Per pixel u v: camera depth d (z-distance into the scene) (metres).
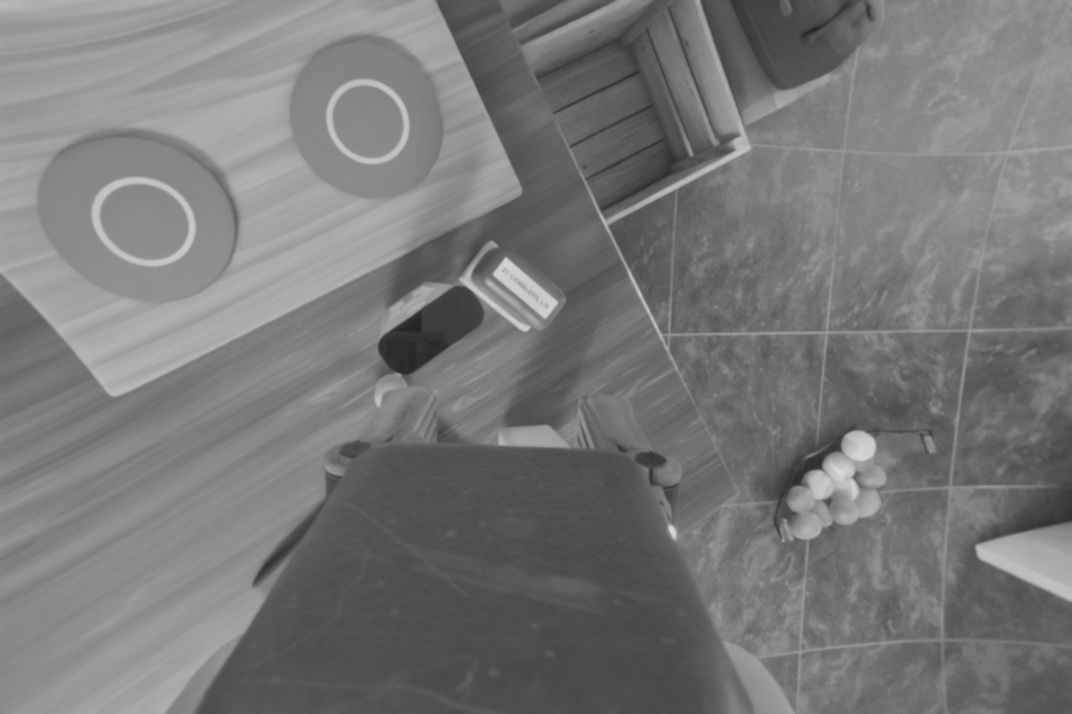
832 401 1.383
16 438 0.330
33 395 0.329
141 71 0.303
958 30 1.309
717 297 1.269
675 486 0.106
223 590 0.367
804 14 0.922
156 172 0.306
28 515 0.337
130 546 0.351
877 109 1.296
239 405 0.353
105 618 0.354
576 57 1.096
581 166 1.145
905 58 1.292
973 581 1.562
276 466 0.364
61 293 0.309
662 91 1.110
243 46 0.312
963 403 1.477
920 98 1.316
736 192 1.244
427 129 0.335
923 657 1.559
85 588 0.349
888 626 1.523
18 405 0.328
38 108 0.298
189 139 0.312
